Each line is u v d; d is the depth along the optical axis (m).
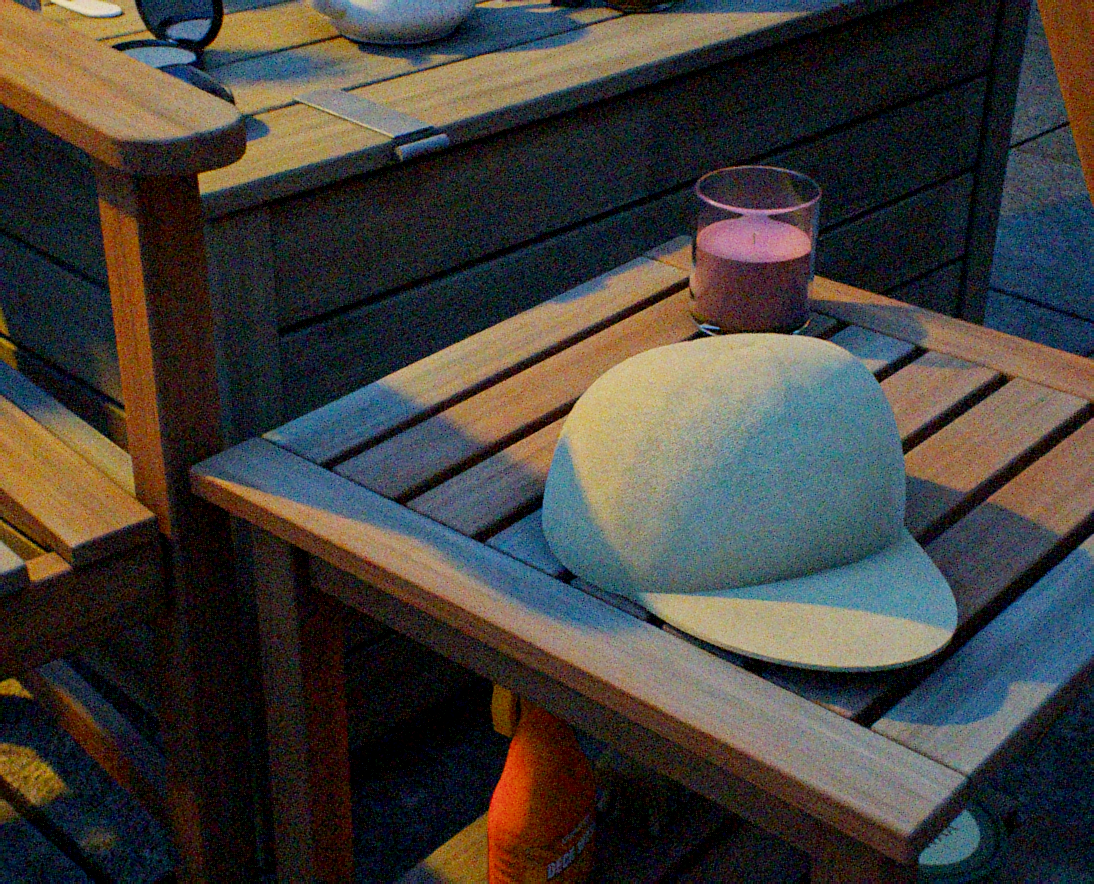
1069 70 1.191
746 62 1.429
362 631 1.338
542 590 0.888
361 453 1.011
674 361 0.882
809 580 0.855
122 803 1.421
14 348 1.379
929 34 1.598
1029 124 2.879
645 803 1.193
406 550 0.920
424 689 1.413
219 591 1.058
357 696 1.359
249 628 1.245
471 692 1.547
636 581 0.872
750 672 0.830
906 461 1.008
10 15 1.054
